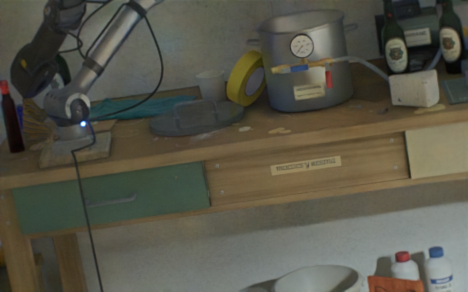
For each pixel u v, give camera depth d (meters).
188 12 3.654
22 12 3.670
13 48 3.700
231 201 3.191
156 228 3.837
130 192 3.173
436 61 3.531
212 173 3.173
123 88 3.721
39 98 3.738
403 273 3.710
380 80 3.442
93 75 3.232
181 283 3.883
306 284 3.654
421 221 3.803
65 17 3.156
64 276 3.808
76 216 3.195
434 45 3.522
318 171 3.162
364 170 3.158
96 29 3.676
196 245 3.848
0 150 3.395
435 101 3.149
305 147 3.146
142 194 3.174
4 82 3.310
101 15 3.664
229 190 3.183
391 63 3.346
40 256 3.809
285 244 3.838
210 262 3.861
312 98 3.265
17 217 3.221
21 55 3.251
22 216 3.200
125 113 3.474
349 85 3.320
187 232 3.837
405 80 3.153
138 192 3.173
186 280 3.880
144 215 3.189
